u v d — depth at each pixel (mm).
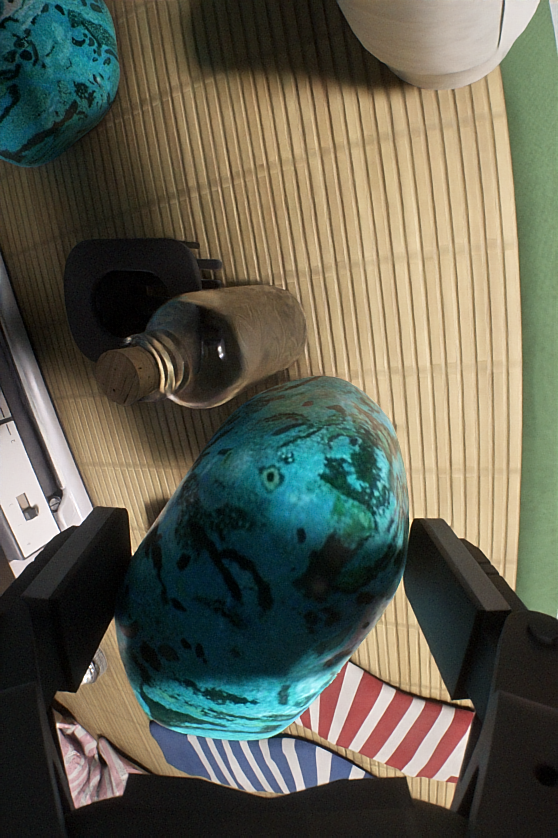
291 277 186
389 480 84
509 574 192
